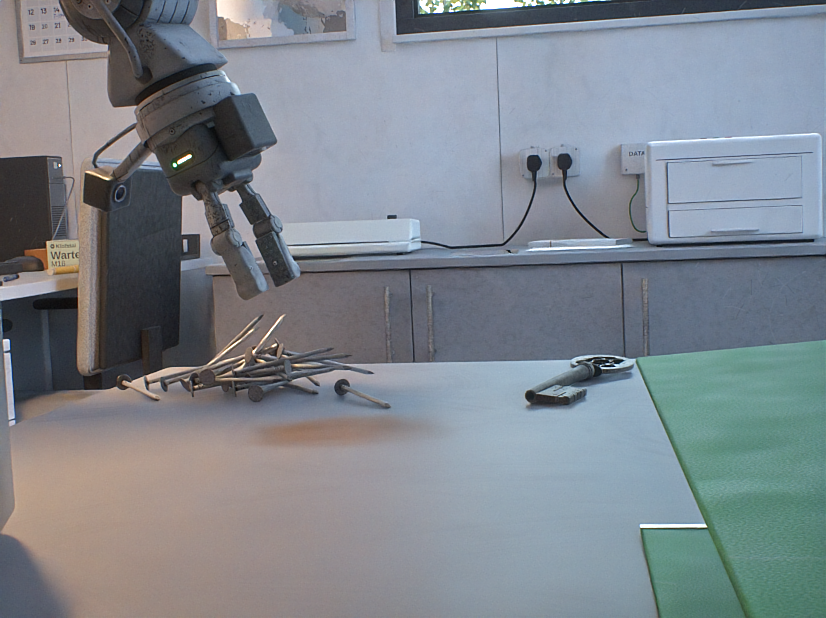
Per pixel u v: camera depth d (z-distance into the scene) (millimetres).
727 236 2600
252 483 506
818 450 238
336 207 3232
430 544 404
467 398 703
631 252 2524
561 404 668
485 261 2583
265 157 3257
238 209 3284
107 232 2331
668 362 381
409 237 2838
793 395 300
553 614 330
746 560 174
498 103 3132
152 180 2529
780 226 2574
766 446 247
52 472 546
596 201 3102
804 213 2566
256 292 741
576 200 3111
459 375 798
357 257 2793
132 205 2435
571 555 384
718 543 185
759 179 2573
